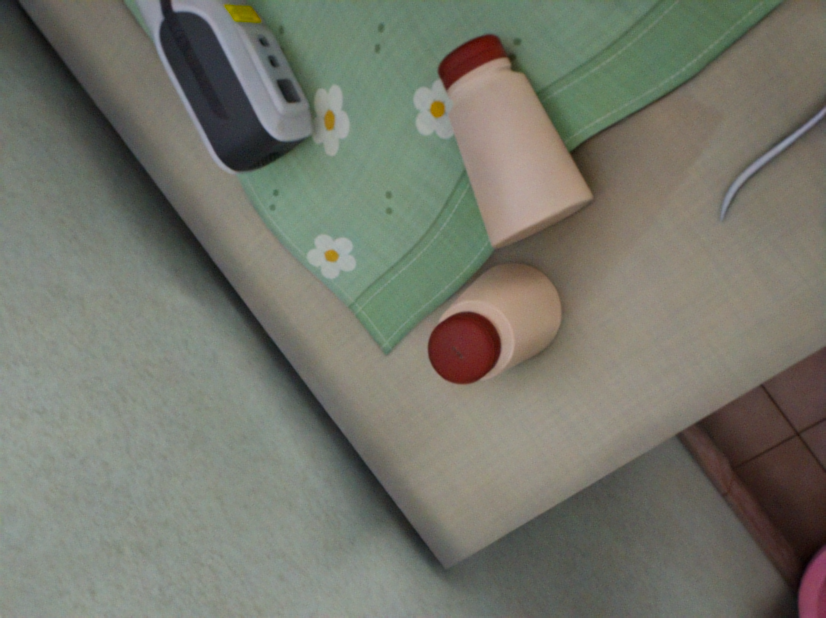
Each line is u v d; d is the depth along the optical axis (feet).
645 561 3.351
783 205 1.774
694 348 1.931
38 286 1.953
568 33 1.828
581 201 1.790
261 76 1.948
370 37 1.993
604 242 1.936
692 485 4.094
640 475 3.734
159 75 2.241
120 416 1.927
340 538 2.221
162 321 2.173
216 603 1.849
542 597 2.727
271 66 1.973
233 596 1.890
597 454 2.103
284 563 2.043
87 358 1.946
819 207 1.750
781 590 4.202
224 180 2.263
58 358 1.889
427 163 2.032
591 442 2.096
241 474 2.093
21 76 2.274
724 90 1.753
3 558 1.573
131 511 1.818
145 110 2.290
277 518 2.102
